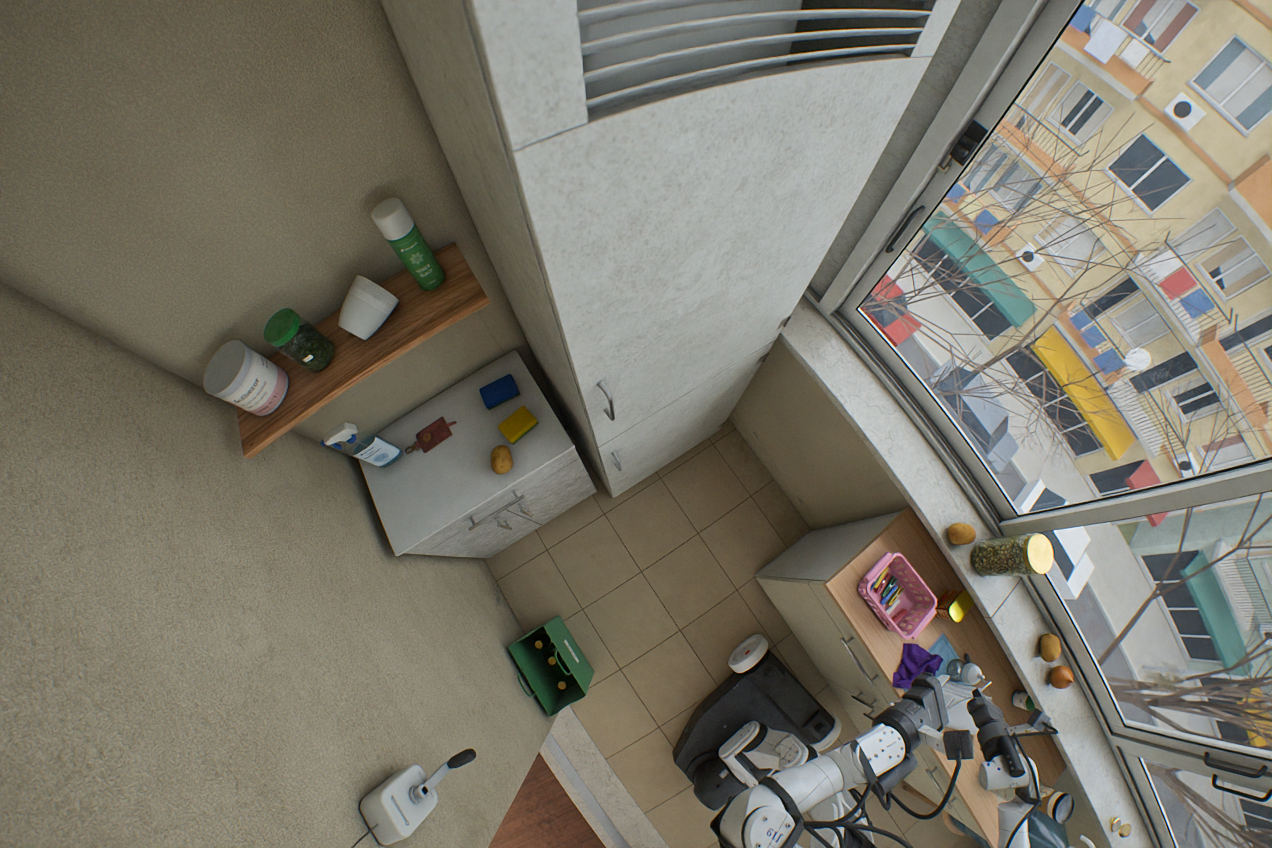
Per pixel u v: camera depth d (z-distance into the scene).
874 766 0.452
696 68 0.393
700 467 1.939
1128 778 0.584
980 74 0.407
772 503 1.873
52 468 0.266
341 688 0.581
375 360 0.660
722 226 0.493
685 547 1.814
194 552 0.442
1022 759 0.550
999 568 0.771
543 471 1.158
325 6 0.302
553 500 1.514
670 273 0.526
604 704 1.585
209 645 0.388
